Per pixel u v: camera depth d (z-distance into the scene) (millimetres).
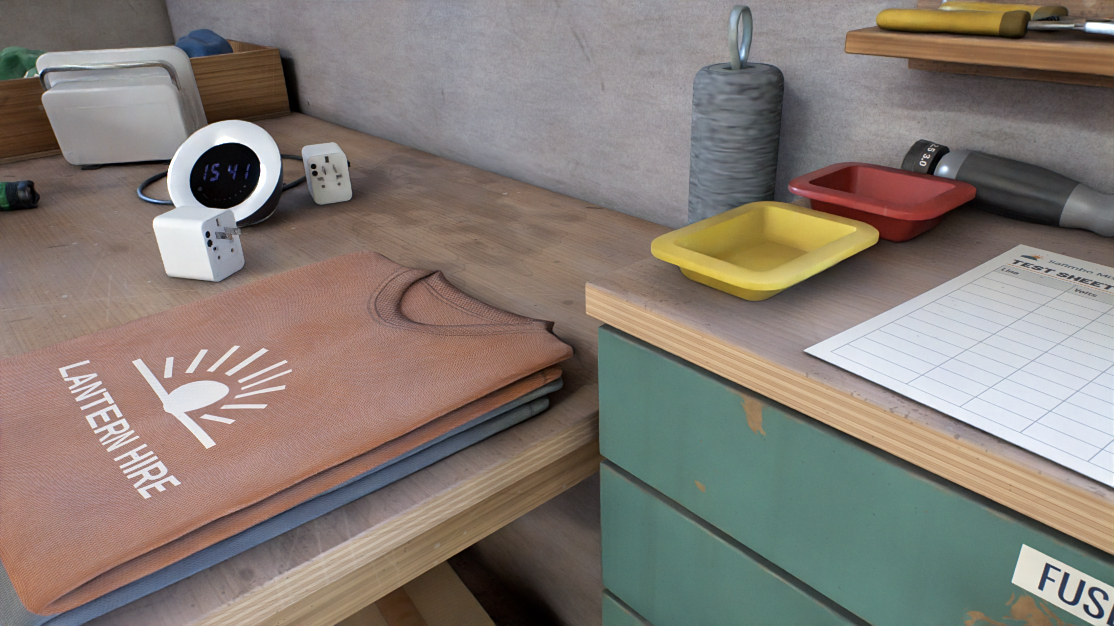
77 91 1086
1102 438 301
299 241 833
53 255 823
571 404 524
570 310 655
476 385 476
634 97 817
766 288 396
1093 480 280
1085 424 309
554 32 882
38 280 761
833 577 385
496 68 981
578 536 1193
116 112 1107
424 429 455
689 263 423
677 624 501
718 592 459
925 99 591
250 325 572
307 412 461
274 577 391
